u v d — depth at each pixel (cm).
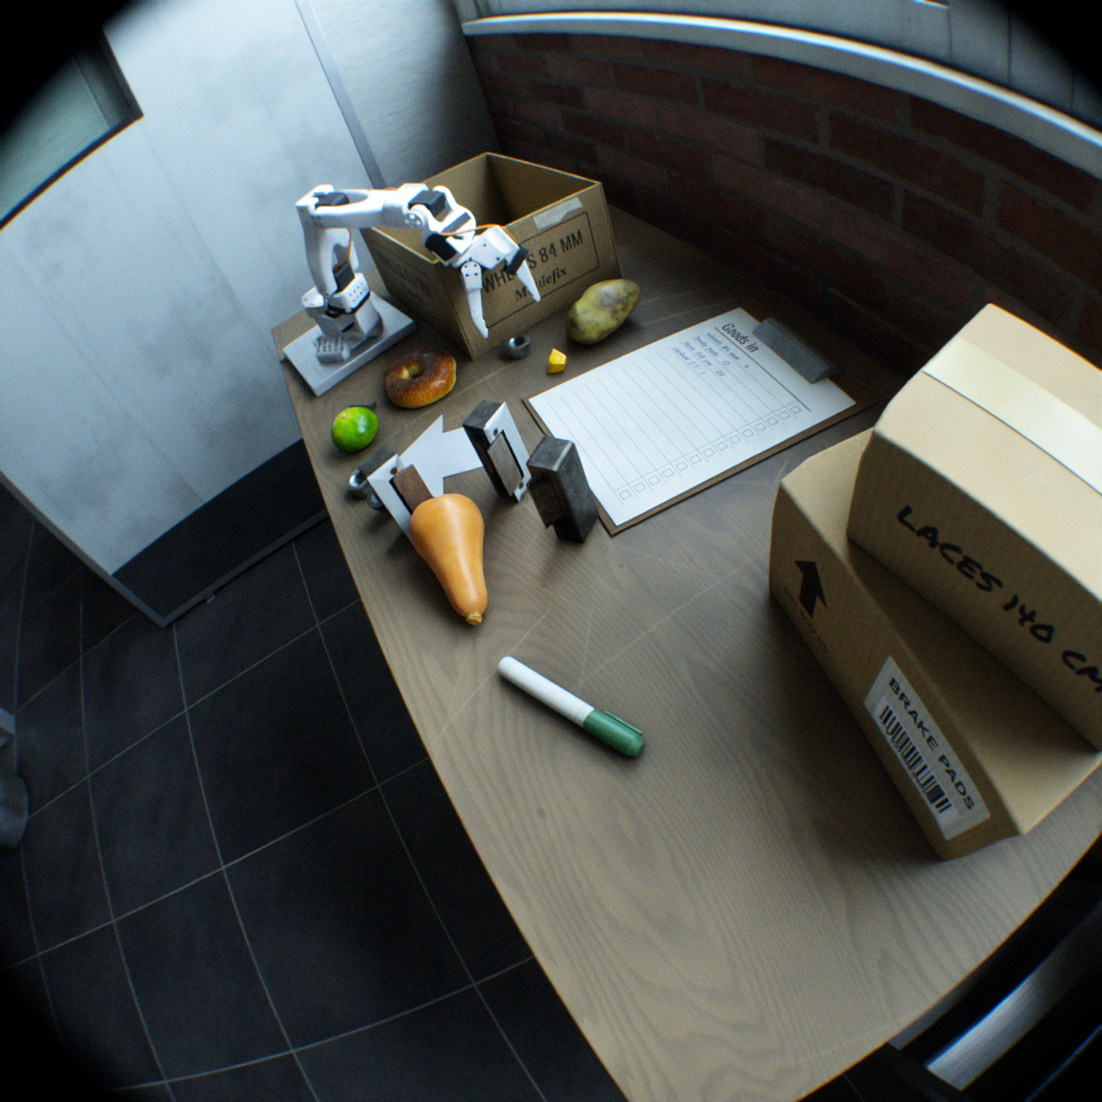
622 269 82.9
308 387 83.9
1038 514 23.8
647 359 70.1
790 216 69.3
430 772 133.5
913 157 46.1
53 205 81.7
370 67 104.0
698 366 67.8
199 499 154.3
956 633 31.9
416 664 55.1
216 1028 103.1
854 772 41.9
